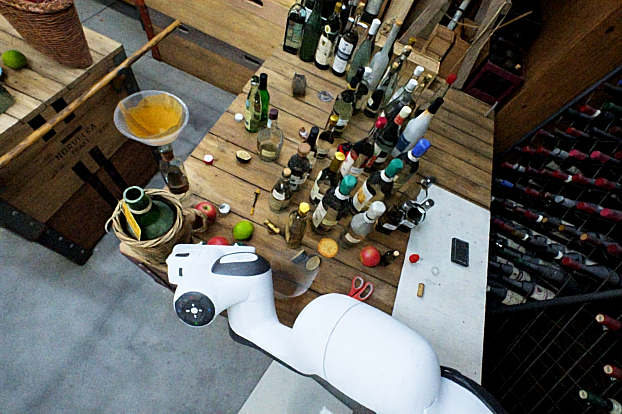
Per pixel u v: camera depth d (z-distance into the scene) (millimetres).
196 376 1423
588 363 1053
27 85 978
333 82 1346
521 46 1561
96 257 1559
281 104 1207
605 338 1037
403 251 1022
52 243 1265
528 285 1204
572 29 1280
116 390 1328
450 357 883
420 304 940
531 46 1557
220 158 1022
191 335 1498
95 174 1335
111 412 1290
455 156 1309
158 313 1508
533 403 1173
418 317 918
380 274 962
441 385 311
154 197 735
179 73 2285
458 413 293
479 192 1241
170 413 1336
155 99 613
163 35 1273
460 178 1252
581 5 1295
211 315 468
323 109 1249
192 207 918
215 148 1036
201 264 550
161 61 2300
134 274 1565
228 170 1008
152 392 1355
